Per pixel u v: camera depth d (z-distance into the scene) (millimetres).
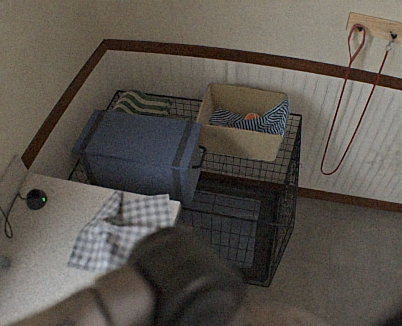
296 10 1255
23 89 1072
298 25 1303
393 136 1604
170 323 344
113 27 1501
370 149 1711
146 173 1233
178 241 399
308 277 1816
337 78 1446
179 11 1376
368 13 1177
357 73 1385
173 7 1367
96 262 941
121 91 1776
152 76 1684
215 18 1368
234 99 1550
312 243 1939
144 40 1527
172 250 386
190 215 2054
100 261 932
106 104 1731
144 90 1766
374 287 1749
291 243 1946
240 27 1375
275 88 1575
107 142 1239
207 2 1318
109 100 1756
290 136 1784
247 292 1782
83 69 1417
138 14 1425
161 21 1432
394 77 1348
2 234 1004
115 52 1612
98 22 1472
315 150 1817
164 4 1364
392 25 1164
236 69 1545
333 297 1736
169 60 1587
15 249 973
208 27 1409
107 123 1298
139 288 351
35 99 1150
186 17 1393
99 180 1344
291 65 1445
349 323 1640
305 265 1860
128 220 1031
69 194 1094
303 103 1601
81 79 1417
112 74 1726
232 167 2084
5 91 985
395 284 1748
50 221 1033
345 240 1939
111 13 1444
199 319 363
